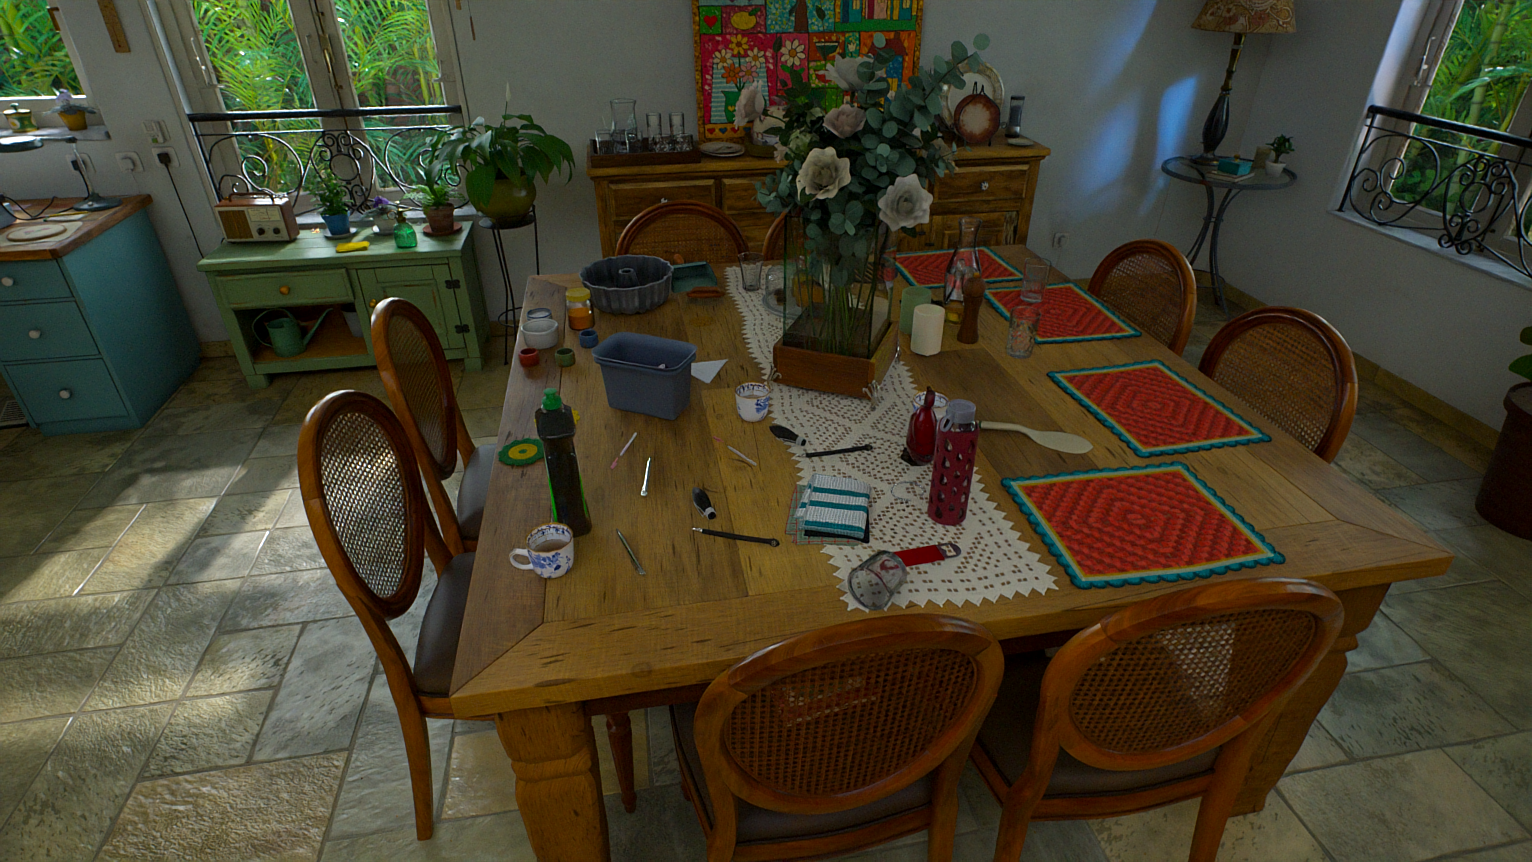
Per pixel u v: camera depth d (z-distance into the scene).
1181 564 1.346
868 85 1.501
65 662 2.178
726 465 1.604
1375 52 3.414
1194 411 1.781
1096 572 1.329
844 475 1.573
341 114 3.384
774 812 1.317
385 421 1.662
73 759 1.922
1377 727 2.001
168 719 2.022
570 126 3.555
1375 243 3.496
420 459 1.813
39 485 2.880
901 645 0.998
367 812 1.806
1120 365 1.966
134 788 1.859
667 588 1.302
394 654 1.505
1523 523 2.604
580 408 1.798
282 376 3.593
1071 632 1.382
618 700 1.264
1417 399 3.360
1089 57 3.820
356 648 2.221
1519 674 2.145
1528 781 1.873
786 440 1.665
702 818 1.381
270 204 3.309
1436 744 1.959
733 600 1.278
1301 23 3.762
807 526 1.404
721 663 1.179
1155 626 1.061
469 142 2.952
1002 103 3.687
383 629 1.475
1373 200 3.518
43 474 2.939
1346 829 1.772
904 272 2.512
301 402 3.392
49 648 2.221
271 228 3.349
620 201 3.315
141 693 2.089
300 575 2.475
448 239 3.434
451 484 2.886
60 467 2.977
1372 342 3.554
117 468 2.972
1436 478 2.920
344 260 3.261
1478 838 1.755
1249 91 4.053
